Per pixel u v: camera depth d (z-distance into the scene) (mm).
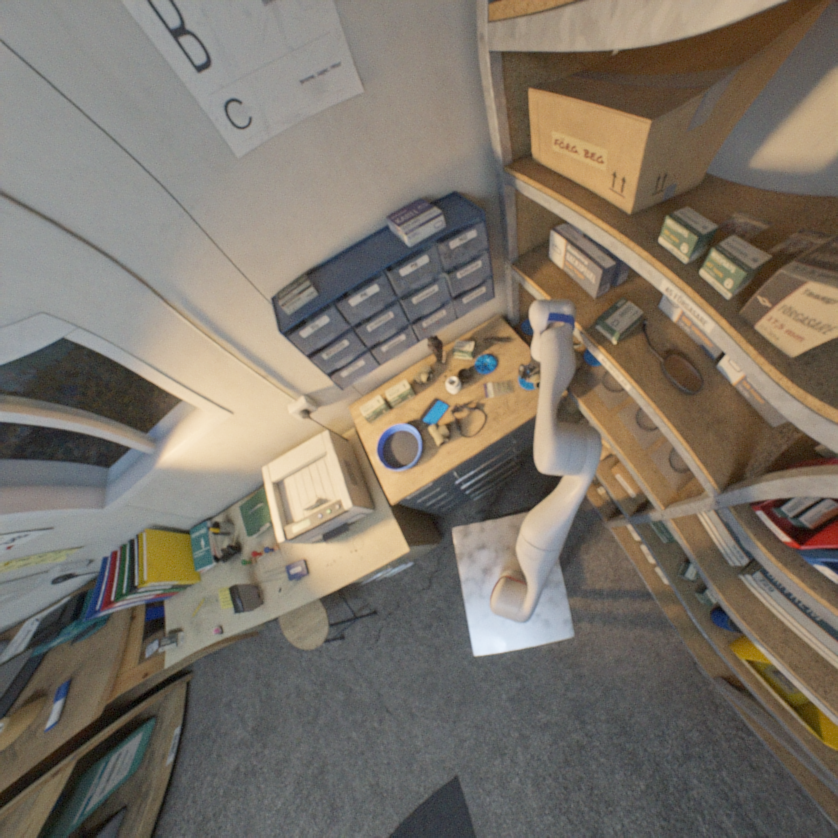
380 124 551
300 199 609
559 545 536
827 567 446
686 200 527
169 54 345
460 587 1690
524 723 1253
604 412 1090
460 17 440
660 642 1266
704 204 512
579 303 893
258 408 1048
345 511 1080
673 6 259
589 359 1183
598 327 831
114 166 386
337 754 1351
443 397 1205
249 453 1210
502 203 827
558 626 815
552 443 476
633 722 1147
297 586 1174
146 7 327
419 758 1271
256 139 454
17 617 1219
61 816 1378
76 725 971
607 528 1634
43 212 393
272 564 1239
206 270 607
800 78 439
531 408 1103
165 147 395
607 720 1172
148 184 416
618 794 1081
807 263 299
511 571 873
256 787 1379
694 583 1006
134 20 330
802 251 403
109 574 1056
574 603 1504
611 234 541
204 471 1134
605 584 1504
